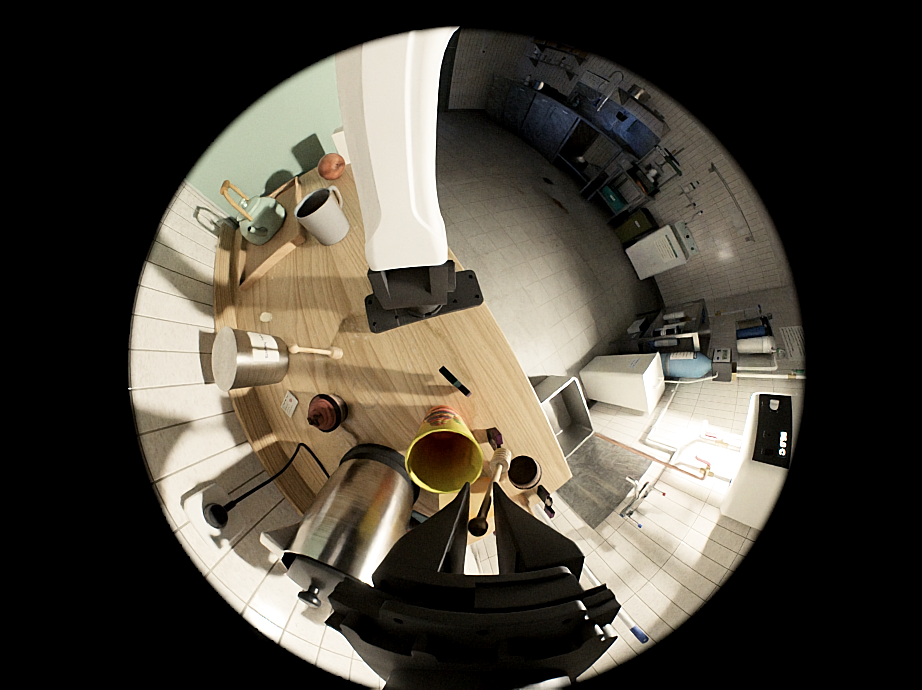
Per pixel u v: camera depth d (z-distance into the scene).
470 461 0.184
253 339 0.150
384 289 0.128
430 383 0.273
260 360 0.160
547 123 0.838
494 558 0.560
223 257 0.137
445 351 0.276
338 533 0.090
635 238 1.423
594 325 1.371
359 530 0.105
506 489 0.295
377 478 0.185
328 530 0.088
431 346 0.273
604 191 1.181
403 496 0.192
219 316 0.142
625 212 1.291
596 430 1.022
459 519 0.058
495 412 0.290
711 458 0.261
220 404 0.122
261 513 0.104
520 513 0.059
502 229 1.222
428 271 0.131
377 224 0.078
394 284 0.131
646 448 0.617
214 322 0.132
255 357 0.150
